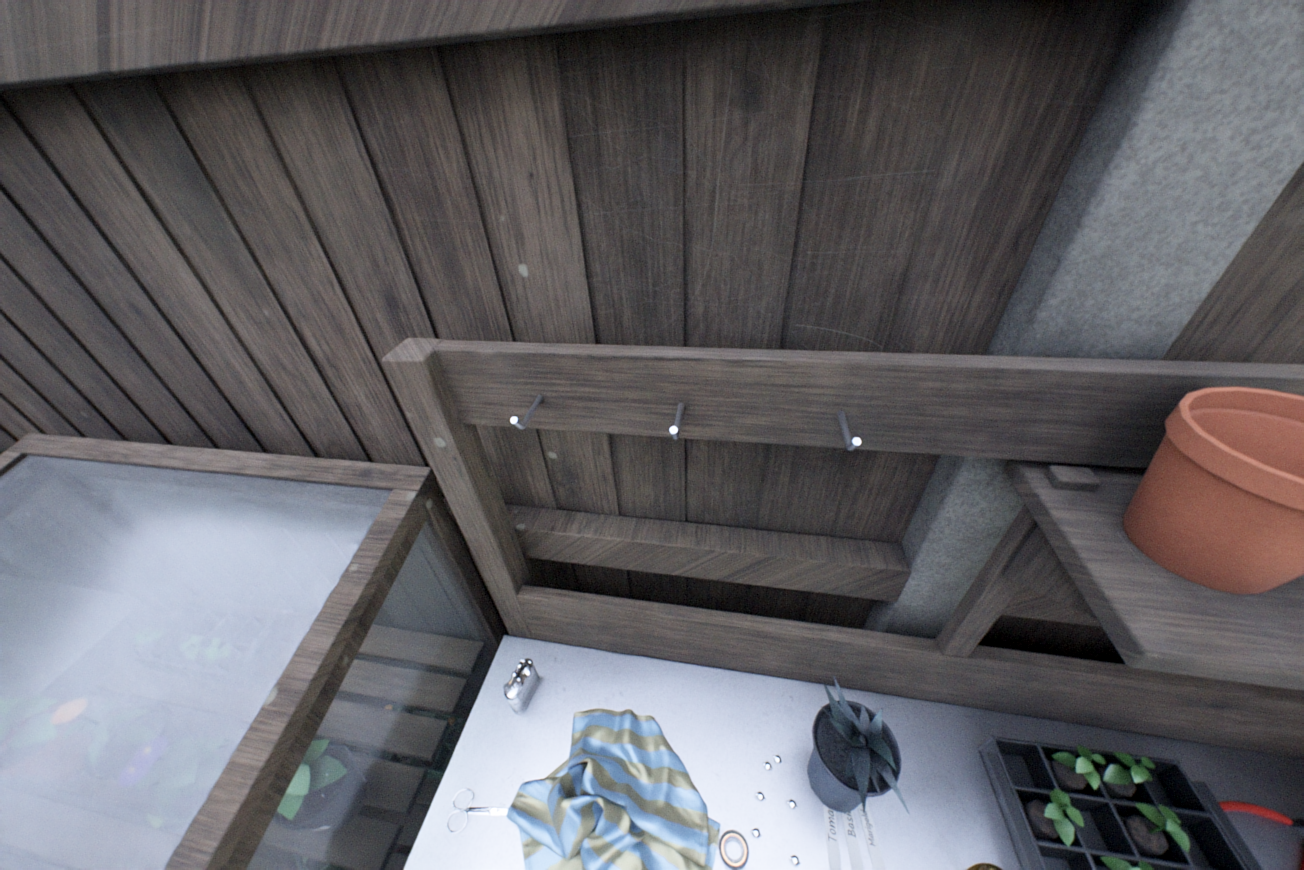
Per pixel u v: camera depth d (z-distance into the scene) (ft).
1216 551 0.943
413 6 1.021
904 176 1.169
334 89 1.285
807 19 1.023
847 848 1.675
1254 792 1.723
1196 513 0.945
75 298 1.975
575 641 2.316
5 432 2.771
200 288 1.810
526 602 2.161
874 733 1.581
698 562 2.071
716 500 2.024
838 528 2.000
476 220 1.440
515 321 1.657
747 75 1.107
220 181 1.532
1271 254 1.133
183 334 2.005
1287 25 0.807
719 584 2.401
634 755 1.899
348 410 2.111
